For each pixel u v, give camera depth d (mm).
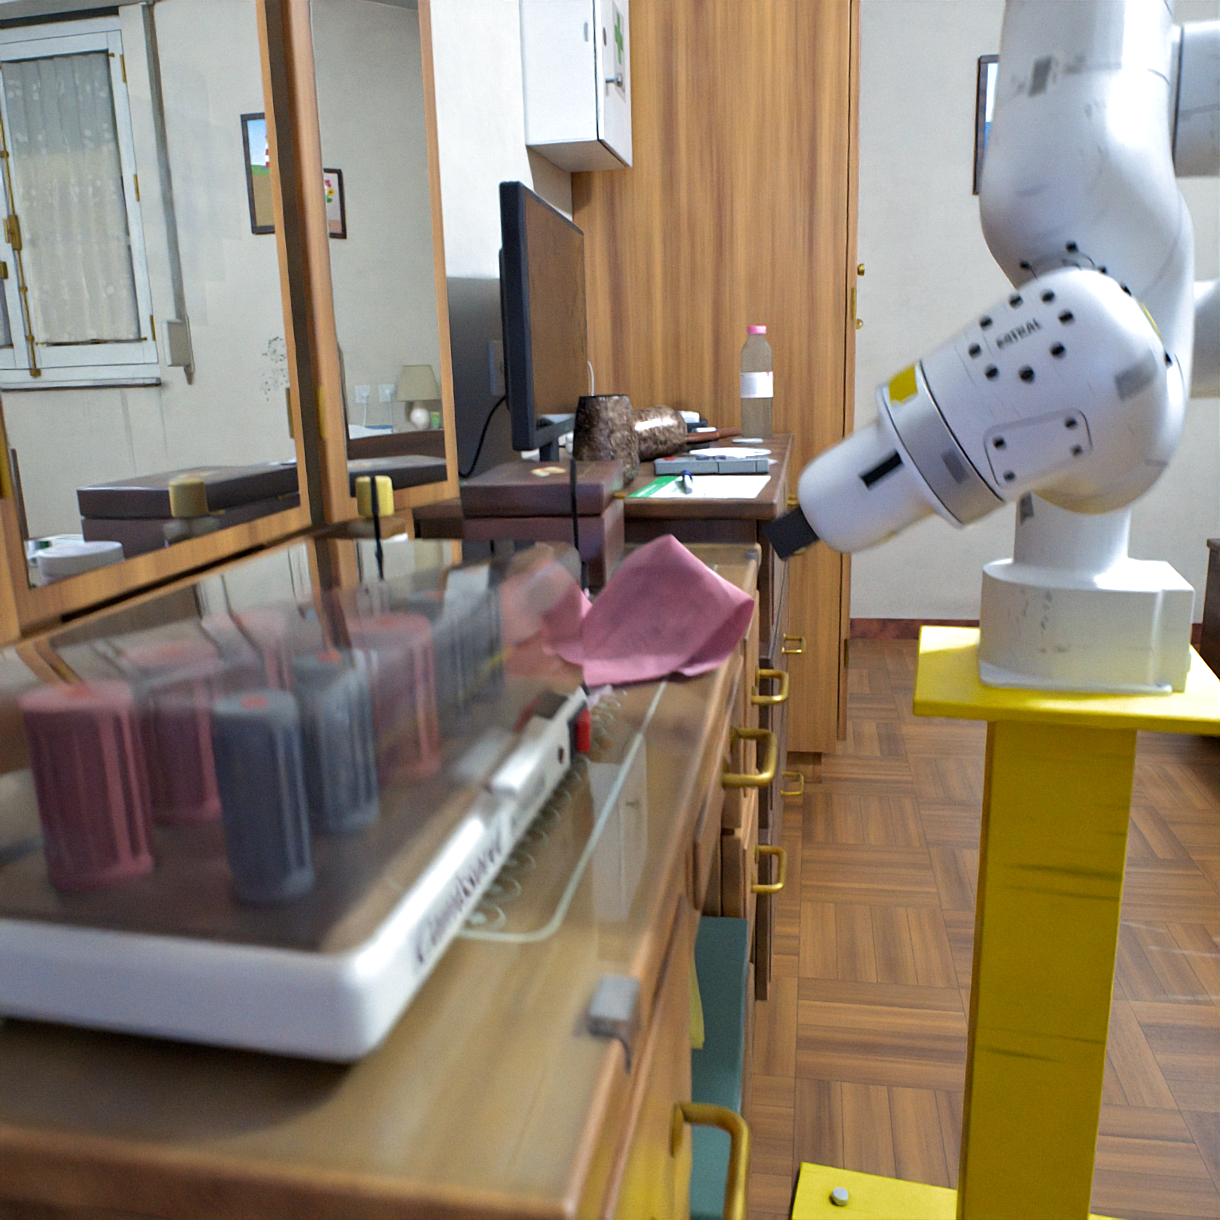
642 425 1624
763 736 775
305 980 302
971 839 2083
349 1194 277
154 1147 292
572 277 1562
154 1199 290
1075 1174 865
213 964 309
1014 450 447
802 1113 1347
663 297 2178
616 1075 322
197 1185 286
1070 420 434
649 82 2086
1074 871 808
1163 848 2017
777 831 1587
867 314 3316
